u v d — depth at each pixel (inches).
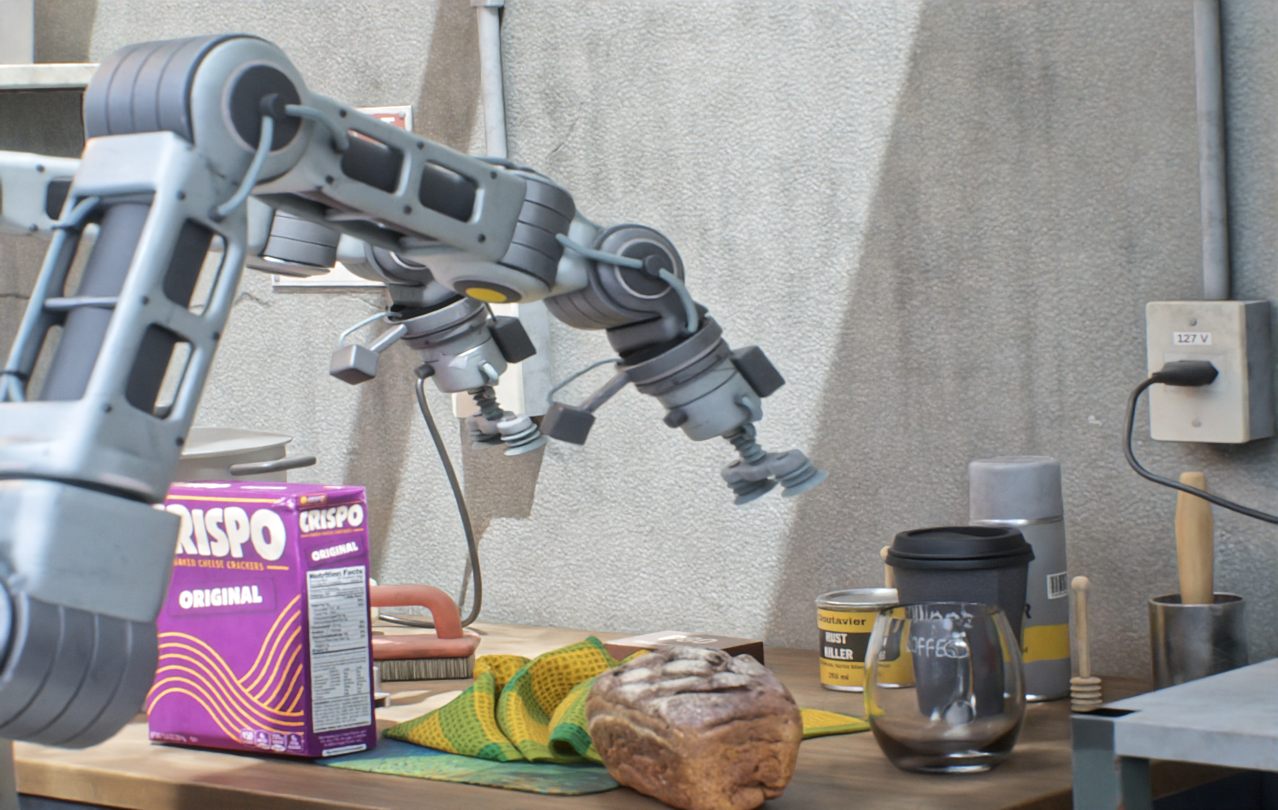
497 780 83.65
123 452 66.65
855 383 100.66
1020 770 82.60
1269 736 71.91
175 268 68.49
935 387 98.78
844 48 99.24
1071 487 96.16
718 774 77.84
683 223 104.13
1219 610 88.60
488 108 107.81
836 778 82.53
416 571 113.75
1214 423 90.87
